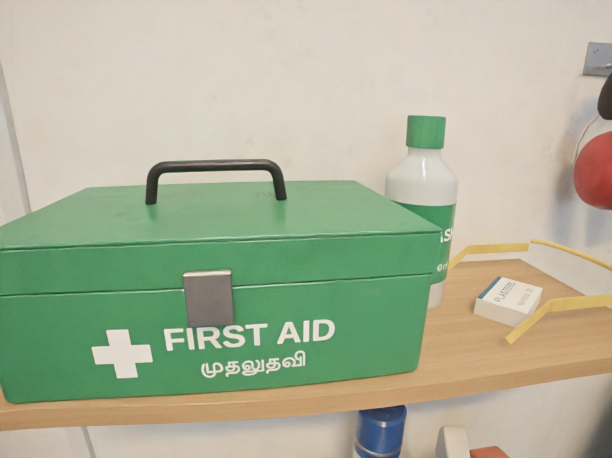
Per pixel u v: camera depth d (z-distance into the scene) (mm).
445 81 417
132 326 218
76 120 373
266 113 402
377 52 397
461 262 492
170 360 230
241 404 240
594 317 344
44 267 197
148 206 284
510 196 476
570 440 667
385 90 411
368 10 381
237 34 371
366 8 380
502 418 614
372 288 239
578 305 298
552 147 463
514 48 415
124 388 231
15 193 374
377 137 427
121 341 220
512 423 623
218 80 383
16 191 373
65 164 386
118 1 344
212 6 359
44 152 378
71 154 383
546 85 435
